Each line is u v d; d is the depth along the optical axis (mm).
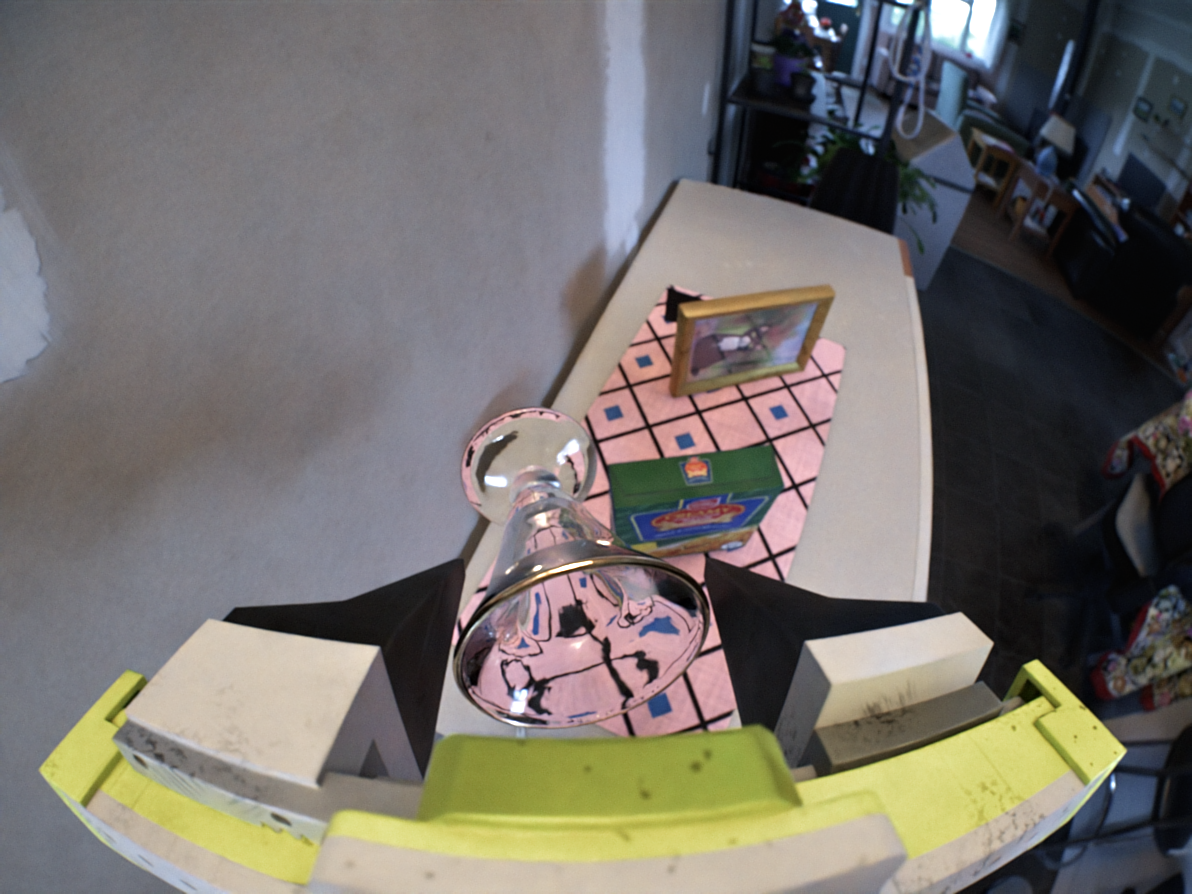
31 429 84
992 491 1337
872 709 62
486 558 460
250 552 208
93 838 88
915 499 462
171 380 143
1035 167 1890
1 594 71
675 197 794
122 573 132
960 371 1631
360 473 287
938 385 1595
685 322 442
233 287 159
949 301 1868
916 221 1591
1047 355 1680
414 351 304
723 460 351
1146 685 639
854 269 676
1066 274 1979
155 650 150
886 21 3414
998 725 53
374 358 268
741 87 1006
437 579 108
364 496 297
